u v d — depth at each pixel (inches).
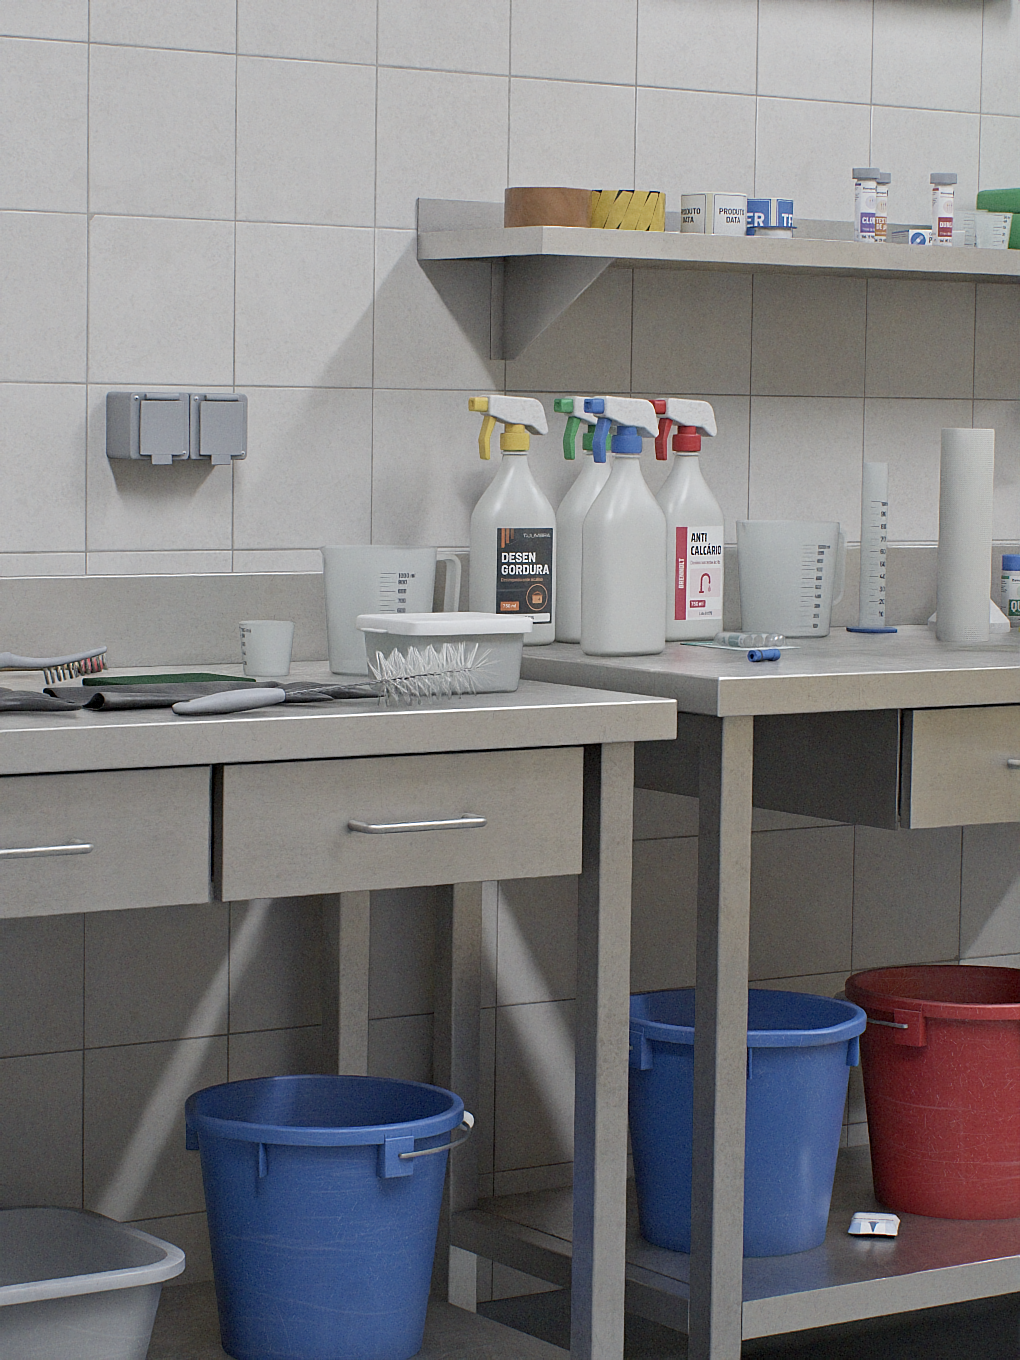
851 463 170.00
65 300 145.35
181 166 147.96
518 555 151.67
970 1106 154.85
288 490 152.13
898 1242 151.51
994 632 166.60
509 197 151.68
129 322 147.12
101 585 146.40
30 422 144.87
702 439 164.73
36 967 146.92
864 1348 170.91
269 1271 136.53
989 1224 155.12
